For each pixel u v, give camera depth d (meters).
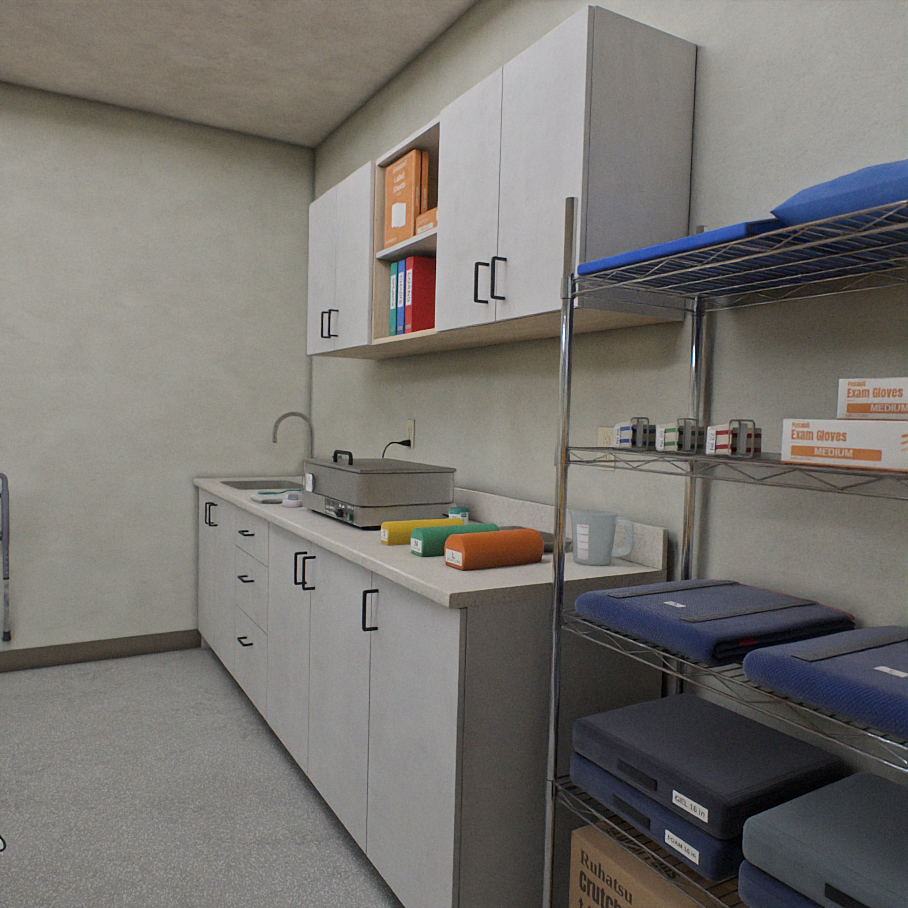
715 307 1.688
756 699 1.599
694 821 1.246
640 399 1.898
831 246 1.215
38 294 3.441
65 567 3.570
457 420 2.712
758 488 1.591
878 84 1.362
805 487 1.038
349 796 2.034
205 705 3.142
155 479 3.748
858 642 1.154
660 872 1.406
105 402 3.610
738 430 1.213
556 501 1.514
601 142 1.606
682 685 1.723
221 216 3.825
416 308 2.439
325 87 3.283
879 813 1.174
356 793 1.990
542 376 2.260
